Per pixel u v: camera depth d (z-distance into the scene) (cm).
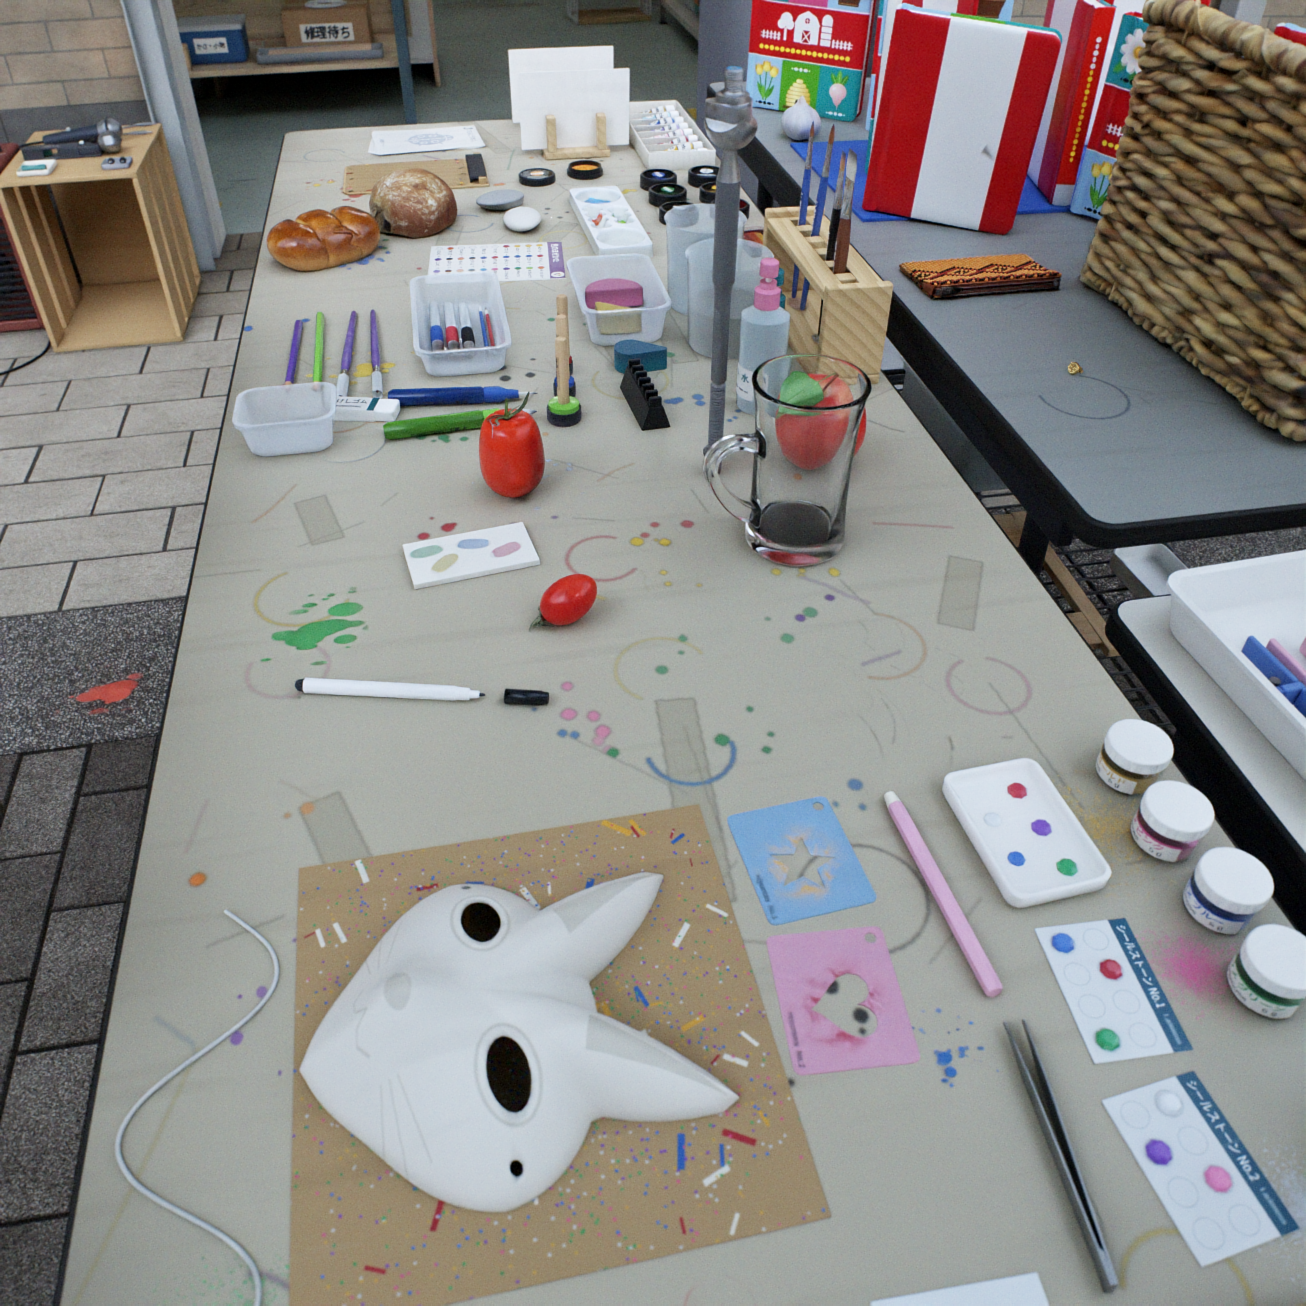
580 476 87.1
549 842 59.3
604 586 76.4
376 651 70.9
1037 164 127.2
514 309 110.6
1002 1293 42.4
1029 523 94.5
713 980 53.0
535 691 67.1
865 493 85.8
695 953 54.2
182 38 368.5
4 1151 114.4
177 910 55.6
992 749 65.0
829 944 54.6
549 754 64.3
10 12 251.2
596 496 84.9
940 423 160.4
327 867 57.8
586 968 52.3
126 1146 46.4
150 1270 42.6
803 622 73.7
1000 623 73.9
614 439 91.4
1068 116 118.3
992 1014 51.9
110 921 136.7
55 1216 109.7
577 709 67.2
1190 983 53.2
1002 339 98.0
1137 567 145.8
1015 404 88.9
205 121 397.5
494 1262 43.2
